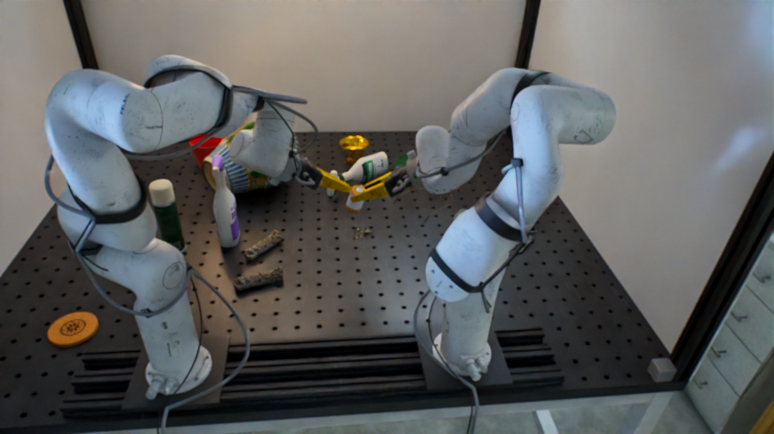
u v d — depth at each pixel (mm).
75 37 1768
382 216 1634
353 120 2097
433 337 1181
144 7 1776
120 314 1246
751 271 978
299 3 1825
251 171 1586
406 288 1366
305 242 1508
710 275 1027
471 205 1709
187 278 943
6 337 1173
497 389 1117
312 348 1153
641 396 1188
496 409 1153
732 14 1000
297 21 1858
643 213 1307
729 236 1027
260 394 1044
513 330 1220
